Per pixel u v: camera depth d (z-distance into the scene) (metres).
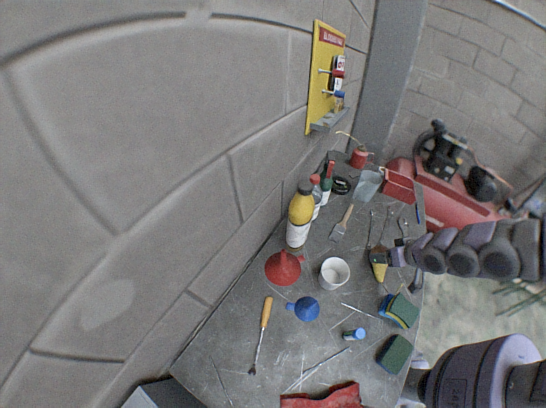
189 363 0.323
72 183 0.102
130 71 0.106
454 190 0.949
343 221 0.624
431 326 0.957
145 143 0.156
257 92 0.275
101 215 0.139
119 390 0.180
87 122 0.095
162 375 0.314
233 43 0.182
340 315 0.418
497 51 0.487
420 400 0.340
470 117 0.965
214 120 0.227
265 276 0.500
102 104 0.099
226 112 0.239
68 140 0.085
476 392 0.144
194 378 0.298
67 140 0.084
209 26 0.142
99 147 0.113
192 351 0.345
